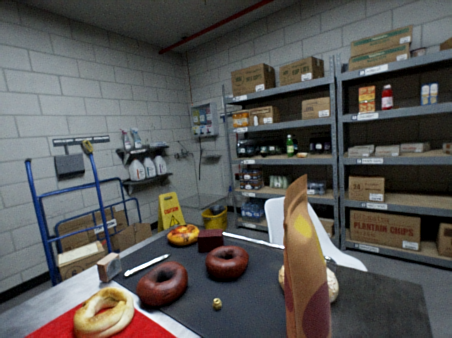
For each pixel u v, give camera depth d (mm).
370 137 2231
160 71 3203
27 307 507
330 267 530
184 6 2275
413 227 1807
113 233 2323
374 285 463
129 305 438
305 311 269
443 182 1969
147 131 3031
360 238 2050
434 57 1543
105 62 2572
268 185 2853
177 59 3467
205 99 3409
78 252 1372
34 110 2051
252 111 2520
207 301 463
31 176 1352
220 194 3550
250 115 2542
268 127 2368
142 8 2235
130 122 2828
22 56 1986
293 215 304
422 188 2060
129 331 407
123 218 2677
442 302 1442
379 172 2237
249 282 508
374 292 445
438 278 1651
